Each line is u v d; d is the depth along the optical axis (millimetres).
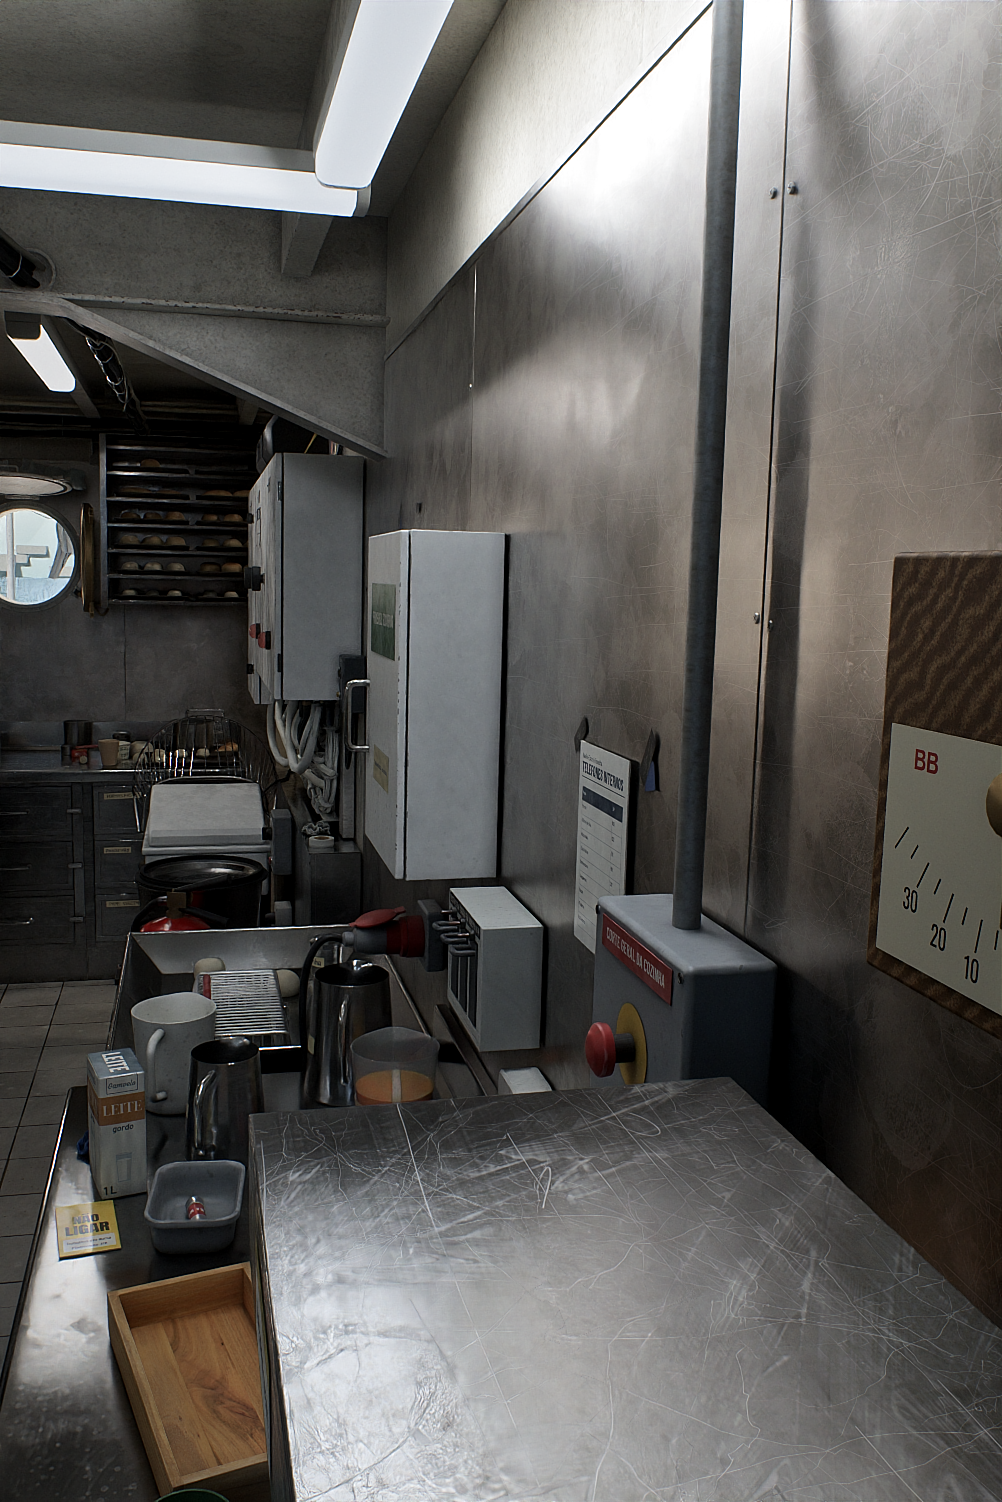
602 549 1225
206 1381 1171
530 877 1496
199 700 5534
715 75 844
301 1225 520
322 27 1673
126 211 2440
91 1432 1109
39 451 5225
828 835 788
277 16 1641
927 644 652
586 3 1260
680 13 1017
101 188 1745
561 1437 393
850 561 758
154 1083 1713
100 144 1702
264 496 3304
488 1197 549
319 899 2995
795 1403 412
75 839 4913
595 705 1248
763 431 874
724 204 853
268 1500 1017
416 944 1995
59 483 4876
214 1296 1289
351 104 1417
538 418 1446
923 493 682
